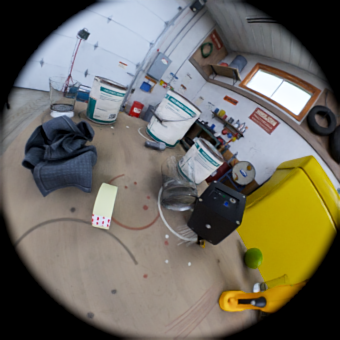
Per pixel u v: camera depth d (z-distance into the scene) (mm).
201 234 158
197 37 1295
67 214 78
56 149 85
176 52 1548
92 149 138
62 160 95
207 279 107
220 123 2172
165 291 74
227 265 145
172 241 141
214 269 128
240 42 1168
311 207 221
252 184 1569
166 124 320
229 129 2001
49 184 66
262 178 1438
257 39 777
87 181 106
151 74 1748
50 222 57
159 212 170
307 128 759
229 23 798
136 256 96
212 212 125
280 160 1194
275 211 386
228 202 140
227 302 68
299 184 297
